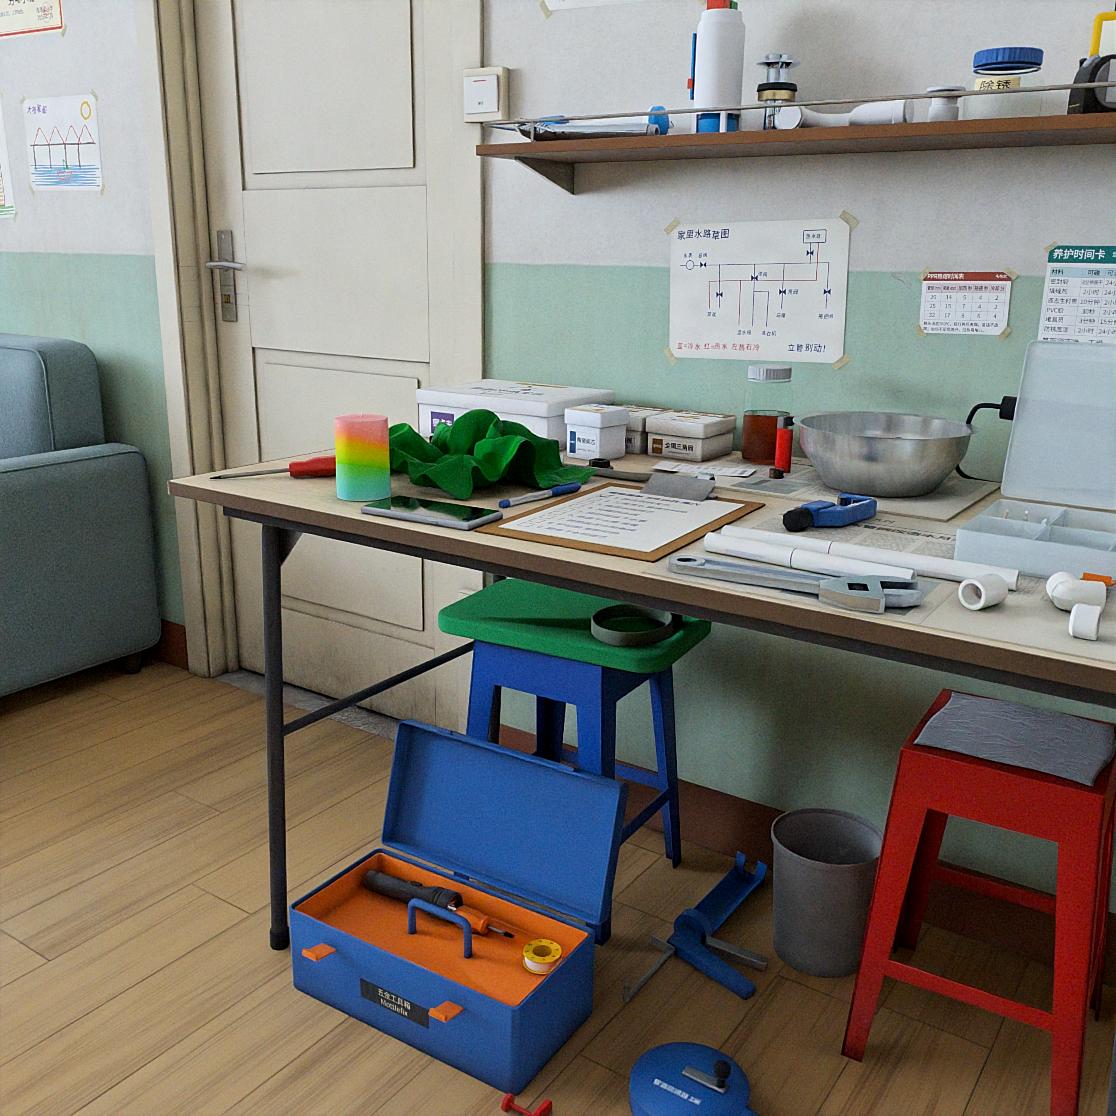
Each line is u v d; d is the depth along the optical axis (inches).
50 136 103.18
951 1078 56.55
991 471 61.41
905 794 53.96
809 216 64.11
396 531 48.74
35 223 107.59
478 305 78.58
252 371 98.94
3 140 107.55
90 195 101.75
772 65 60.04
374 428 52.79
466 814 65.69
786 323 66.27
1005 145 56.30
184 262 97.05
